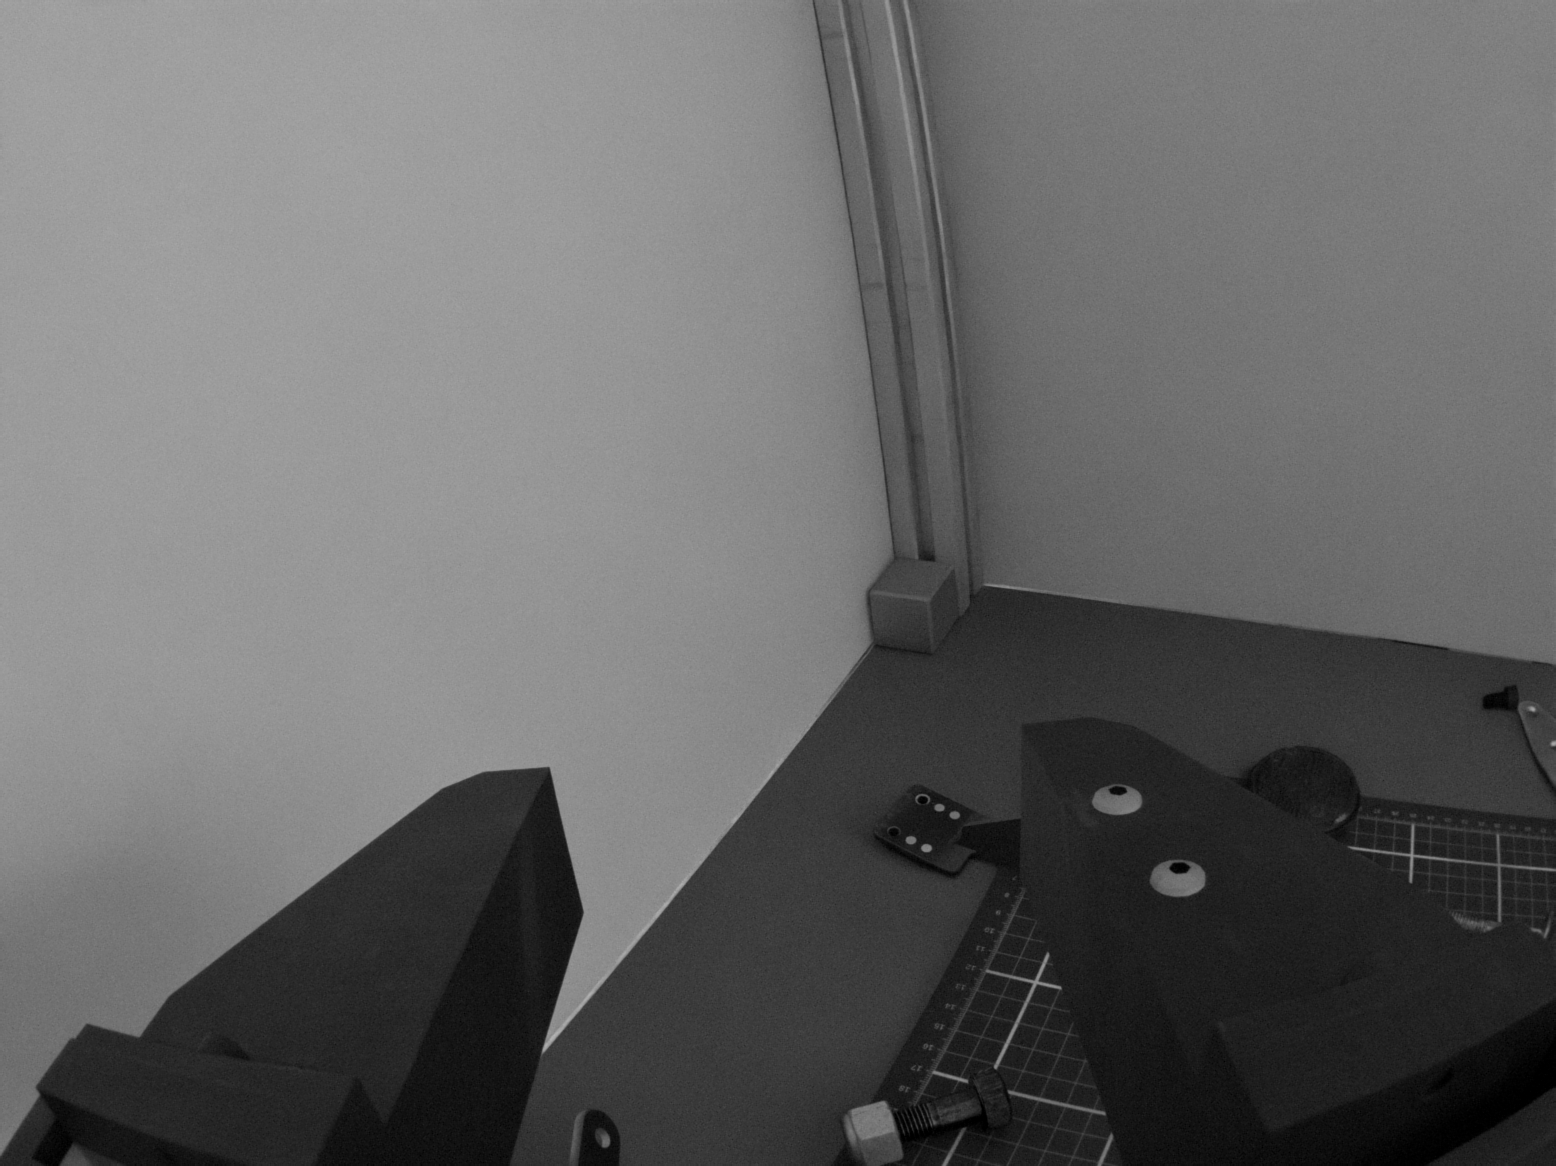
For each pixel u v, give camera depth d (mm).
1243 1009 68
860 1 396
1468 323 354
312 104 203
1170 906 85
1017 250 470
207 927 208
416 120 235
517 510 301
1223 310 429
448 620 281
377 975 85
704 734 412
